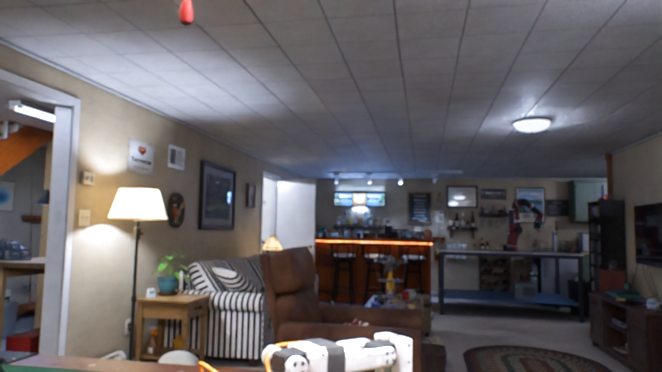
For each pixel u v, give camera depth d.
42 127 5.292
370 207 9.500
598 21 2.394
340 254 7.649
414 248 7.886
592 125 4.631
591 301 5.294
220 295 4.257
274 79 3.405
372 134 5.260
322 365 0.554
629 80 3.287
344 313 3.433
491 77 3.268
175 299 3.891
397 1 2.219
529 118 4.369
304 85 3.531
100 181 3.648
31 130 5.304
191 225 5.064
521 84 3.409
